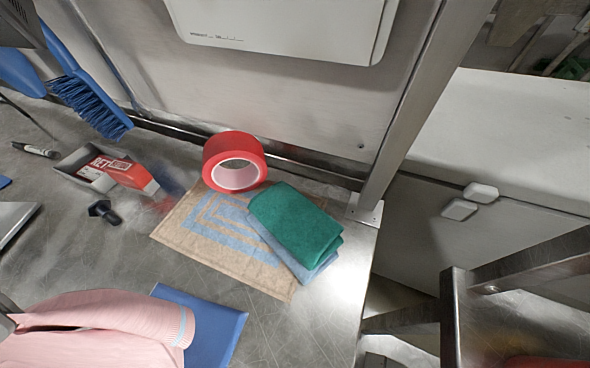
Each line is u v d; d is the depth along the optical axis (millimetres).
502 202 449
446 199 505
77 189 421
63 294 159
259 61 243
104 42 323
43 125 568
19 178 448
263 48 205
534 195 409
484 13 139
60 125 565
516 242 520
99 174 436
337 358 244
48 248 345
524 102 556
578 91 577
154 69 324
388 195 577
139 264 322
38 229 368
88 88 356
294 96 260
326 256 299
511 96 576
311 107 262
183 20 216
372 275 1091
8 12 106
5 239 346
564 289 222
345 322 265
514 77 638
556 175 405
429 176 475
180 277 307
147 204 391
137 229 360
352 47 174
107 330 157
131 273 314
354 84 220
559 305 266
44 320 124
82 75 338
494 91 595
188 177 429
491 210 477
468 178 438
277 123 307
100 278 311
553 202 404
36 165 471
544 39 1820
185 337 197
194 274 309
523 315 262
